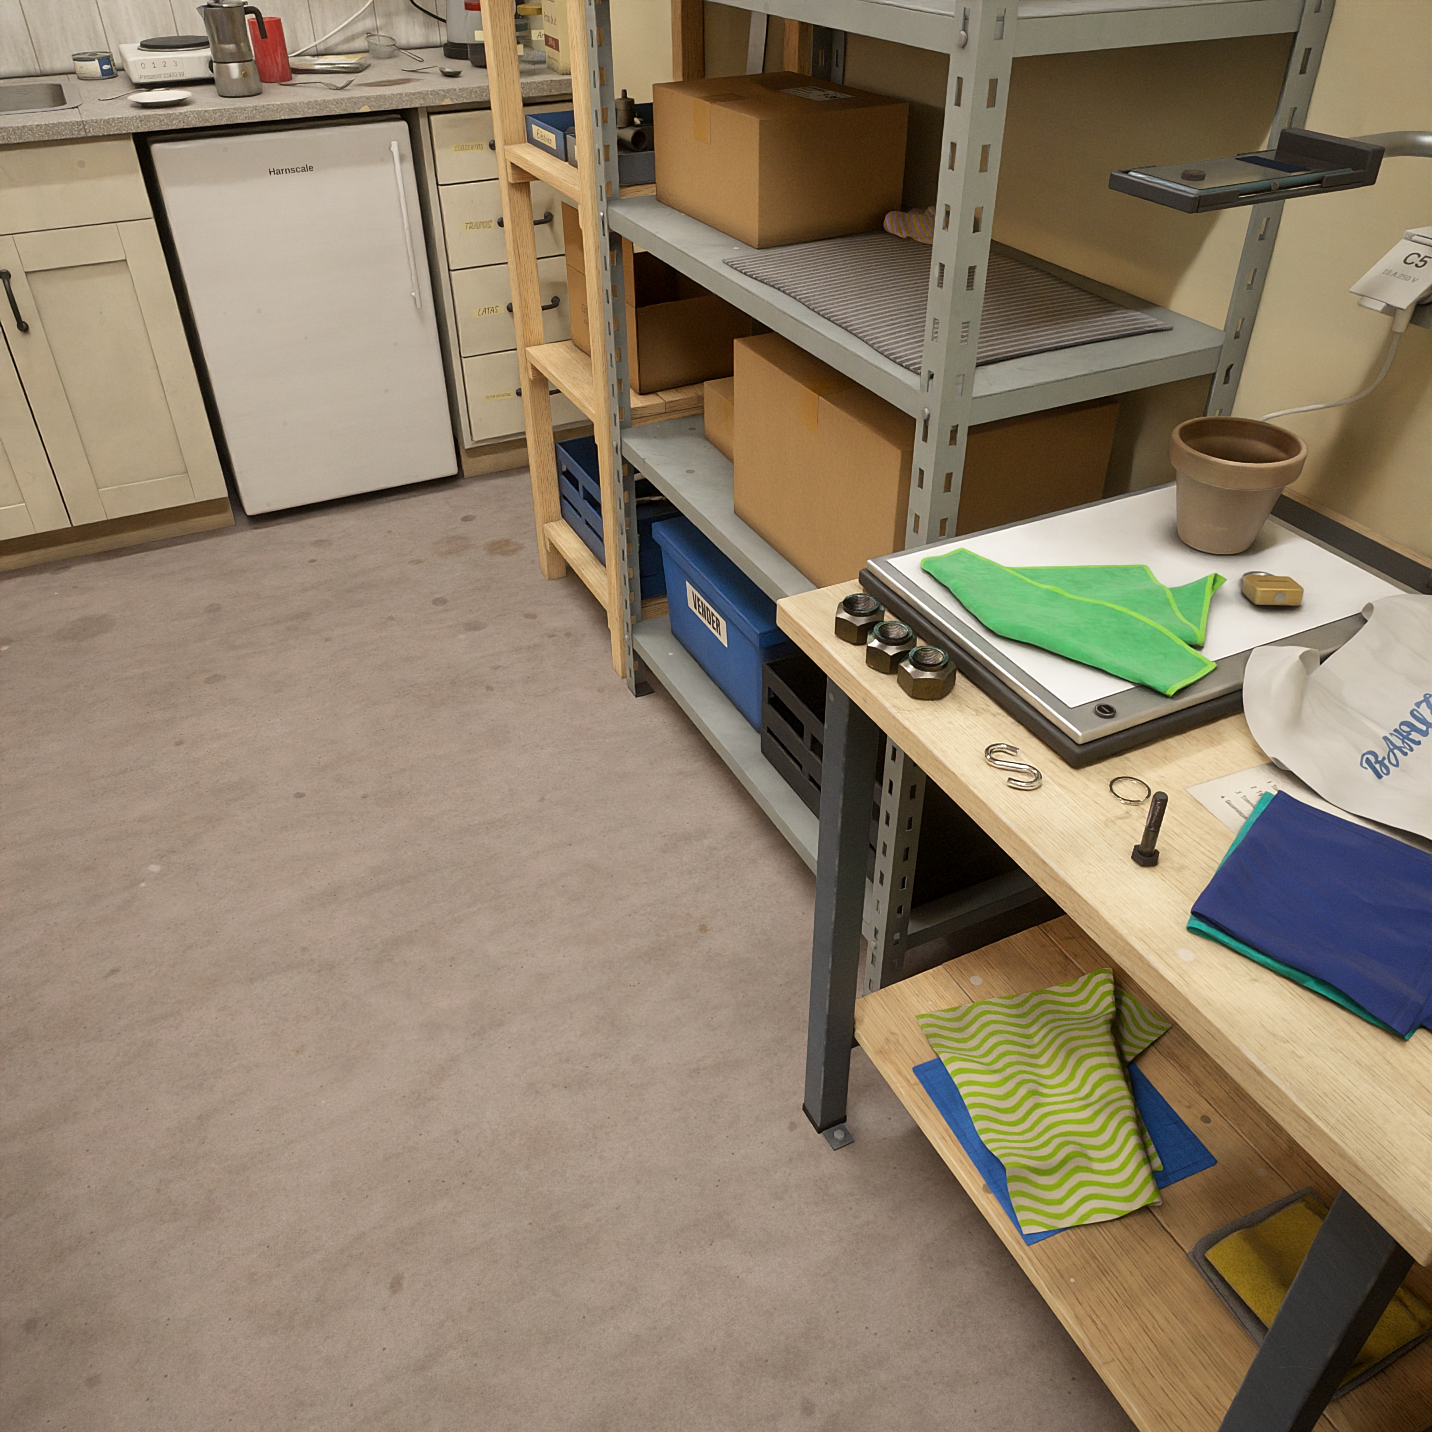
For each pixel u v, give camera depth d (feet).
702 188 5.463
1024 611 3.322
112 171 7.671
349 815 6.625
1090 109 4.620
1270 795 2.875
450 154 8.508
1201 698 3.069
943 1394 4.144
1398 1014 2.309
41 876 6.255
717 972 5.689
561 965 5.732
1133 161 4.498
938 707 3.196
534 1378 4.199
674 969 5.706
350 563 8.924
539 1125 5.022
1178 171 2.834
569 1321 4.359
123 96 8.048
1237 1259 3.802
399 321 8.979
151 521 9.147
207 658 7.906
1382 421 3.862
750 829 6.504
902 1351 4.263
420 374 9.258
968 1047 4.593
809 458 4.949
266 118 7.825
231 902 6.090
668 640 7.184
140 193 7.801
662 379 7.011
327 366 8.921
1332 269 3.880
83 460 8.494
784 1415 4.094
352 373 9.028
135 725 7.314
